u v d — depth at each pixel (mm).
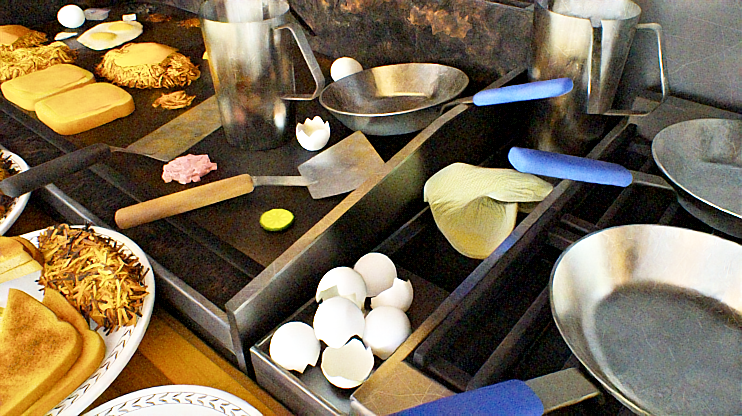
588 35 594
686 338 418
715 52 666
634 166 731
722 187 581
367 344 465
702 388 382
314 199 632
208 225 594
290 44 680
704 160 614
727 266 443
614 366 398
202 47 1024
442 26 798
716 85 682
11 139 800
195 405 442
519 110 764
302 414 456
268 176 644
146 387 477
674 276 459
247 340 478
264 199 633
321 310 454
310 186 649
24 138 802
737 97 673
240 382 481
